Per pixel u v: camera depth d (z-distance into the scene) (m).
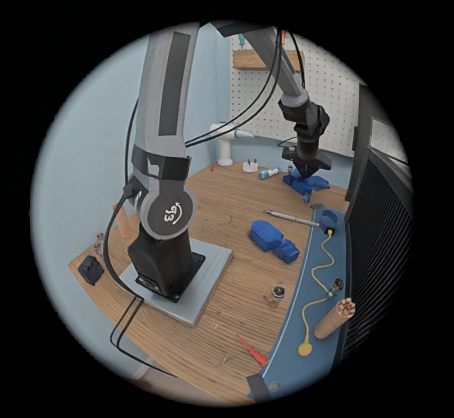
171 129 0.158
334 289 0.211
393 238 0.140
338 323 0.152
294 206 0.457
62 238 0.286
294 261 0.308
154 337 0.195
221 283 0.276
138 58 0.299
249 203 0.468
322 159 0.417
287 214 0.428
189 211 0.197
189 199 0.190
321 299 0.236
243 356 0.178
